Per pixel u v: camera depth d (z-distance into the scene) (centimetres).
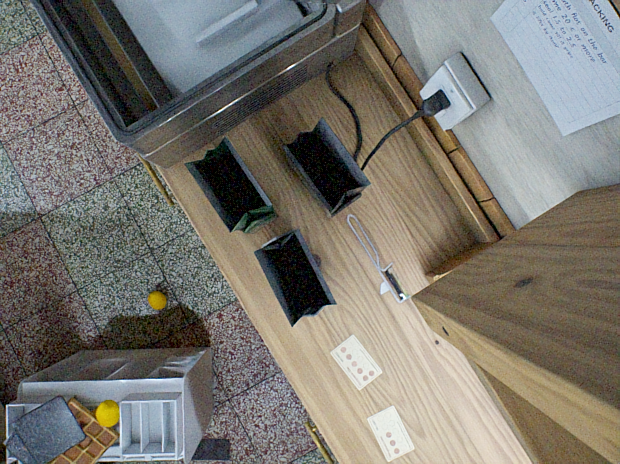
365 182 70.7
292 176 91.8
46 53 184.2
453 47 65.8
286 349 90.8
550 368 25.1
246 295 91.1
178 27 75.6
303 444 178.8
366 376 90.4
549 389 25.7
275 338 90.8
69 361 166.5
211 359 179.5
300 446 178.8
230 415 179.3
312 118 92.2
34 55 184.2
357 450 90.1
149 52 75.5
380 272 90.8
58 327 180.7
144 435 135.2
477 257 55.7
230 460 178.8
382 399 90.4
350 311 90.9
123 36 77.7
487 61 60.1
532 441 44.7
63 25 69.2
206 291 180.9
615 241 36.0
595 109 46.8
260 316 91.0
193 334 180.4
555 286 34.7
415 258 91.2
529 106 57.4
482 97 63.7
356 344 90.6
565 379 23.4
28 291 181.2
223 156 82.1
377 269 90.9
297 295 82.6
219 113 78.4
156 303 174.6
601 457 44.7
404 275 91.1
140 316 180.7
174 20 75.7
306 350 90.7
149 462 178.9
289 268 83.3
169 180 91.9
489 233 85.3
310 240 91.4
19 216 182.2
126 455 131.9
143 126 68.3
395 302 91.0
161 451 133.2
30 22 184.6
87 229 181.9
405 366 90.6
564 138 54.7
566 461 44.7
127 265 181.4
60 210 182.2
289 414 179.2
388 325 90.8
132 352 174.9
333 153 76.7
